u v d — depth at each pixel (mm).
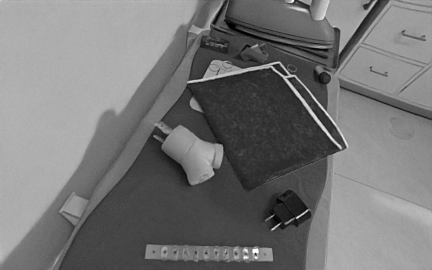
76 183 358
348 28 1433
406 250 1233
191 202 337
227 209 340
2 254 277
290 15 547
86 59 279
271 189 369
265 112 431
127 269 284
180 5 490
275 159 387
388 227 1281
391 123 1699
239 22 568
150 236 306
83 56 273
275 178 374
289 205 335
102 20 281
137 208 321
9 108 210
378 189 1394
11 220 264
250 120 416
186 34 594
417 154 1587
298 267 317
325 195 380
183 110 418
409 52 1443
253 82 466
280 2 542
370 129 1634
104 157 415
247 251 314
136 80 423
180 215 326
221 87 447
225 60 504
